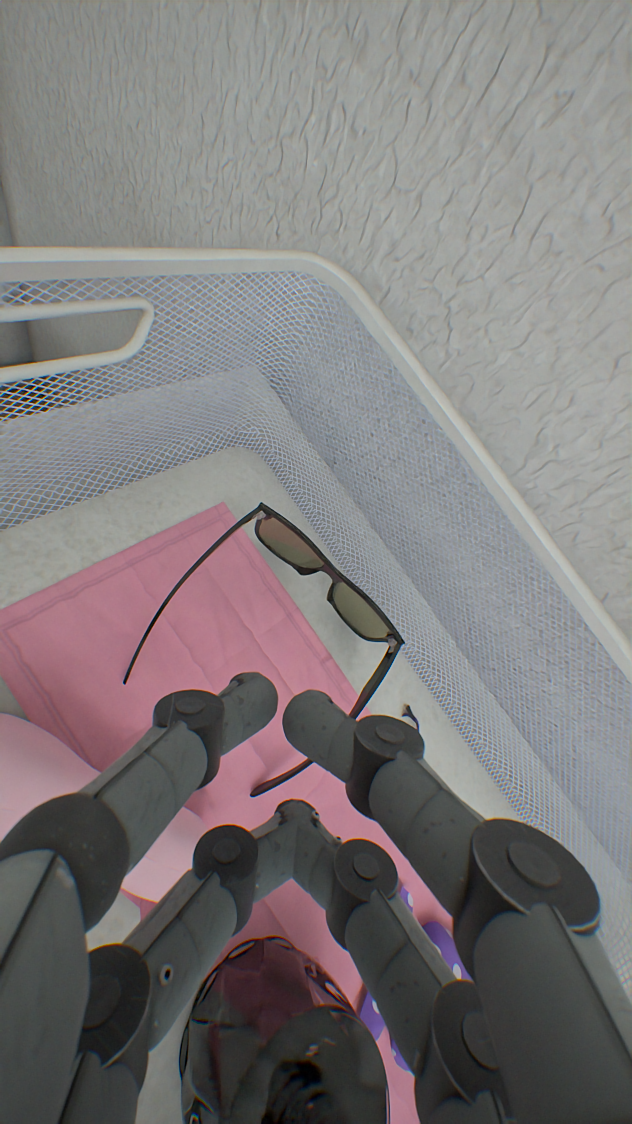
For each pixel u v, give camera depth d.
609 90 0.173
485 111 0.205
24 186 0.590
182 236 0.405
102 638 0.232
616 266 0.198
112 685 0.225
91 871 0.053
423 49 0.210
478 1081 0.059
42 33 0.410
